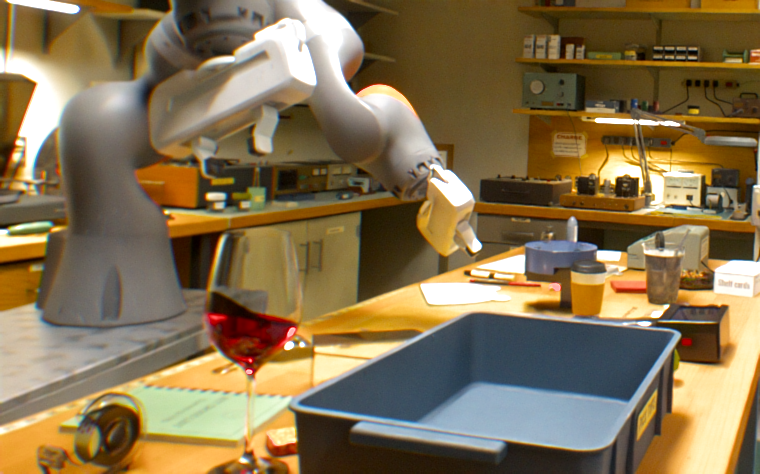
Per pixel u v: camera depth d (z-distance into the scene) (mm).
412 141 1296
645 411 799
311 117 4137
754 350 1304
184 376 1029
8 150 2510
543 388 1034
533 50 4079
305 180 3554
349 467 665
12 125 2568
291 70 804
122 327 1407
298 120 4034
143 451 792
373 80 4519
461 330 1022
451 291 1595
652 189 3729
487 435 633
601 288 1431
